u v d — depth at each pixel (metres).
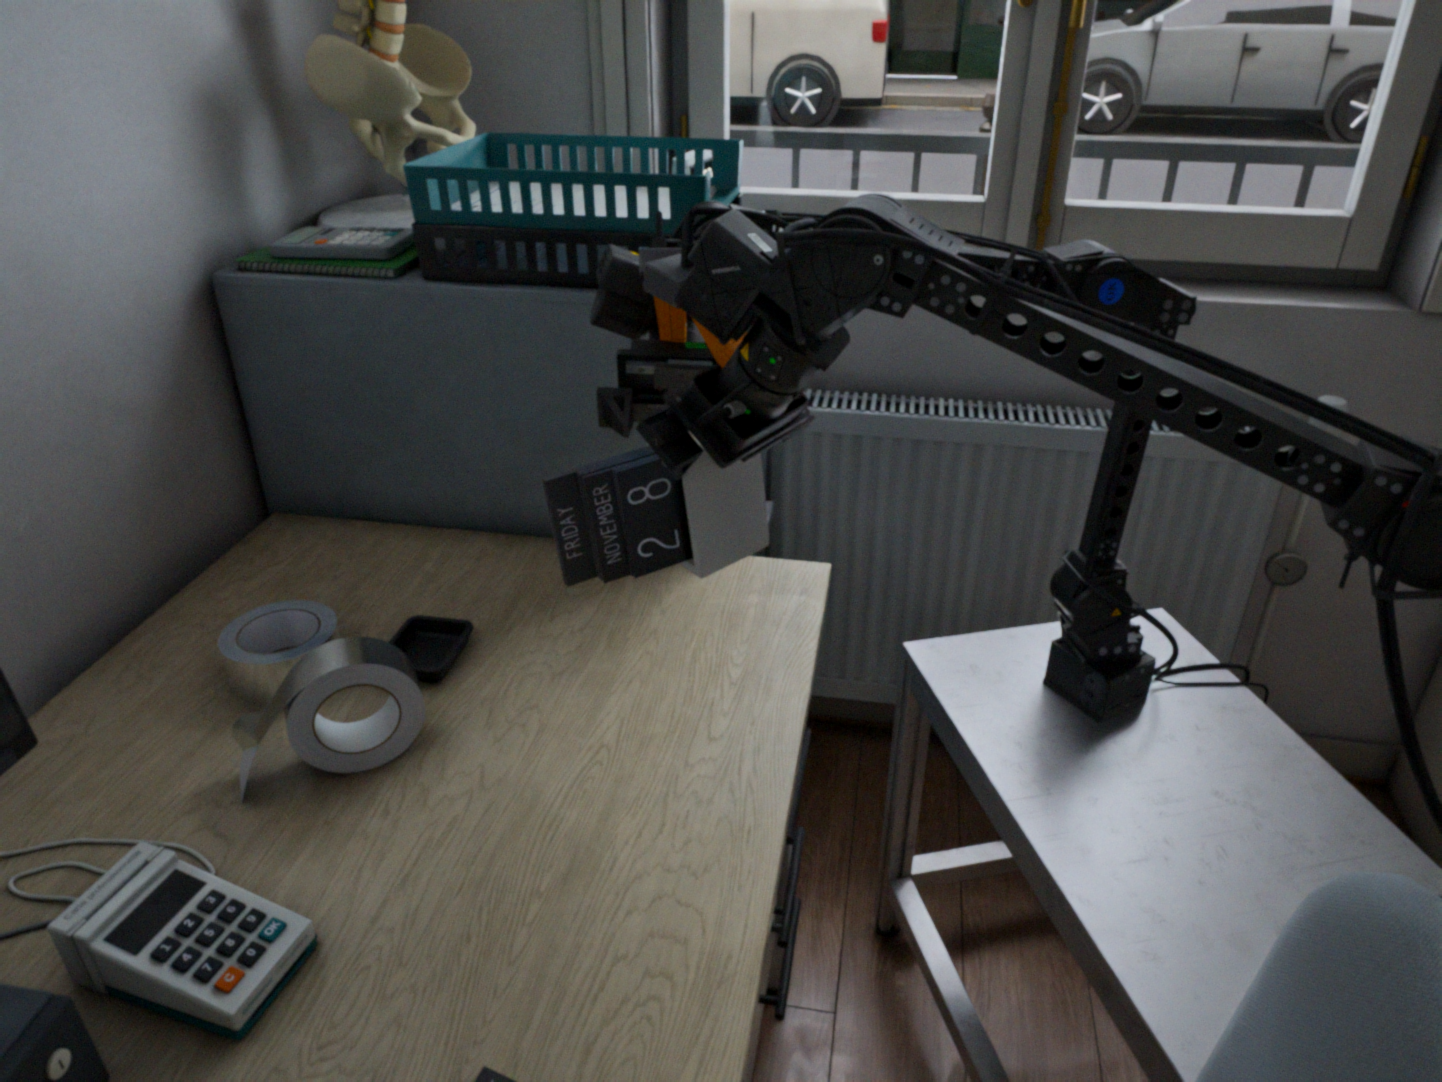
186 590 1.207
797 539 1.836
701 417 0.735
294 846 0.859
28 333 1.000
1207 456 1.627
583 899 0.812
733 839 0.868
